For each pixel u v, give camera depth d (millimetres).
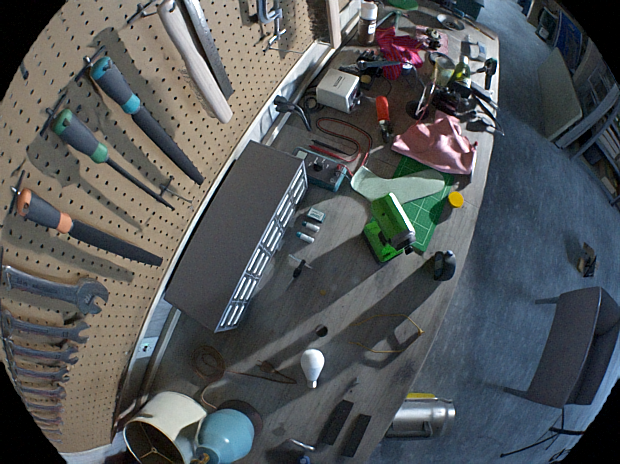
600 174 1641
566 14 1151
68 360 308
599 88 1016
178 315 761
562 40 1991
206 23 358
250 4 433
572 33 1499
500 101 1976
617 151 1142
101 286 373
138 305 547
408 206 823
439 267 726
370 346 733
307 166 830
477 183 837
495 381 1443
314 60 925
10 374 99
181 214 593
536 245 1655
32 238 229
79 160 281
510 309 1561
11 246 183
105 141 315
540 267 1613
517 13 2548
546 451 1093
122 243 388
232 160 695
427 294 760
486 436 1328
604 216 1665
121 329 503
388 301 761
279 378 720
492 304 1580
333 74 860
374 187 840
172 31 262
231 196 670
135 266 498
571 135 1598
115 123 323
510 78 2060
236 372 721
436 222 807
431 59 976
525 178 1787
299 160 687
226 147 651
